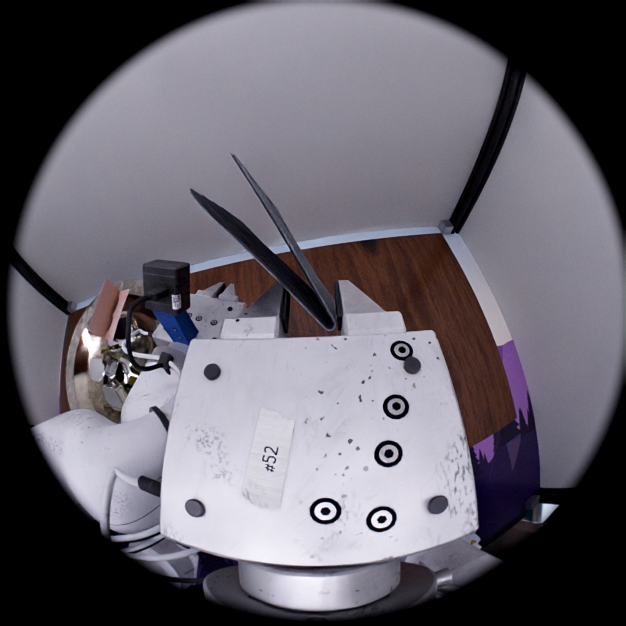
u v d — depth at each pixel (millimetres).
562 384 260
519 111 201
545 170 220
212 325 251
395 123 298
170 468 51
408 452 56
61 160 143
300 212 450
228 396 70
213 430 62
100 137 168
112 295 352
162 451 102
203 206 110
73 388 285
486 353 403
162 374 182
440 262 501
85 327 352
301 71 203
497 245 421
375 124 299
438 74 201
